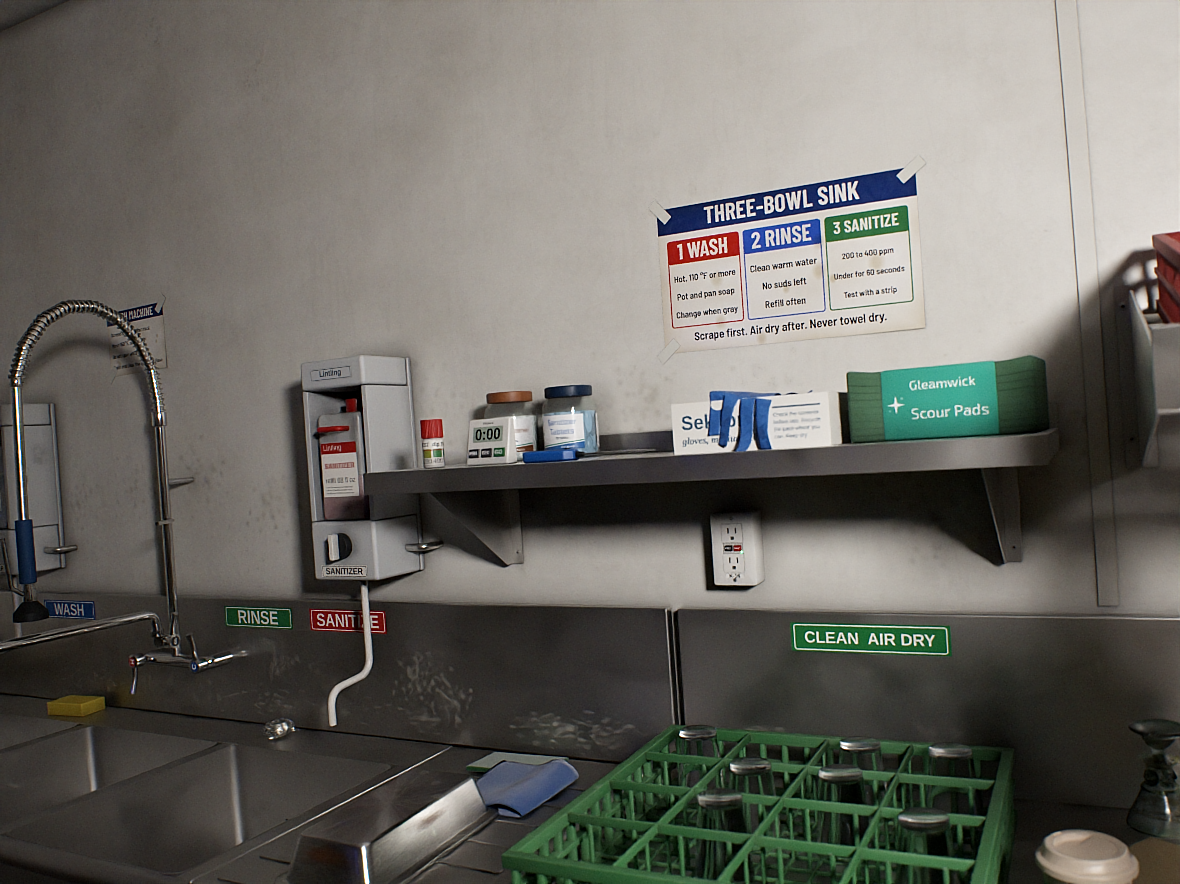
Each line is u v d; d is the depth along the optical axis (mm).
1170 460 1298
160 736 2039
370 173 1912
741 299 1569
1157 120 1289
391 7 1874
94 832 1657
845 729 1491
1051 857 956
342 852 1243
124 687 2282
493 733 1796
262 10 2031
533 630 1747
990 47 1382
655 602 1660
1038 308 1367
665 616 1626
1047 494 1370
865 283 1477
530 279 1751
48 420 2383
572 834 1207
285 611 2027
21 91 2426
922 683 1435
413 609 1871
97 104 2289
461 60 1803
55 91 2362
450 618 1831
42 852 1357
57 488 2394
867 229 1472
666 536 1646
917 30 1428
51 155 2377
